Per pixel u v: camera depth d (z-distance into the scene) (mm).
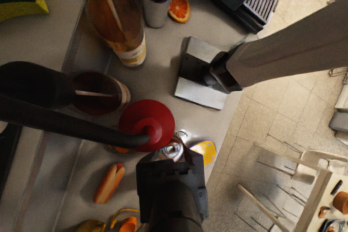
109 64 283
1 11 123
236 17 341
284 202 2107
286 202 2125
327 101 2009
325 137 2162
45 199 223
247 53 164
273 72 142
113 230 336
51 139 183
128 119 134
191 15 320
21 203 162
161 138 144
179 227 86
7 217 160
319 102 1950
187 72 318
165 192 129
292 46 109
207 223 1647
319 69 109
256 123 1621
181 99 349
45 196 220
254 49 157
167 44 314
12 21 133
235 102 406
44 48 144
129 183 343
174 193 125
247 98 1510
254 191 1828
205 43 330
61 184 264
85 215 322
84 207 318
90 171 308
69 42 150
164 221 93
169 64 324
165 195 124
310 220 985
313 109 1933
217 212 1670
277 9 1432
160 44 309
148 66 309
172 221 91
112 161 320
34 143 156
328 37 88
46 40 144
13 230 164
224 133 413
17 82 67
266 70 146
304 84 1777
